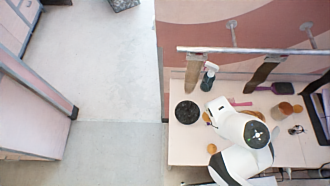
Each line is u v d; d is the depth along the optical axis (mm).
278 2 624
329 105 918
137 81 2068
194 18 697
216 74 1024
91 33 2365
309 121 968
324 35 754
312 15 668
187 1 632
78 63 2175
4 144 1109
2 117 1092
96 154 1744
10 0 1964
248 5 638
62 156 1729
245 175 474
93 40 2317
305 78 1034
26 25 2190
